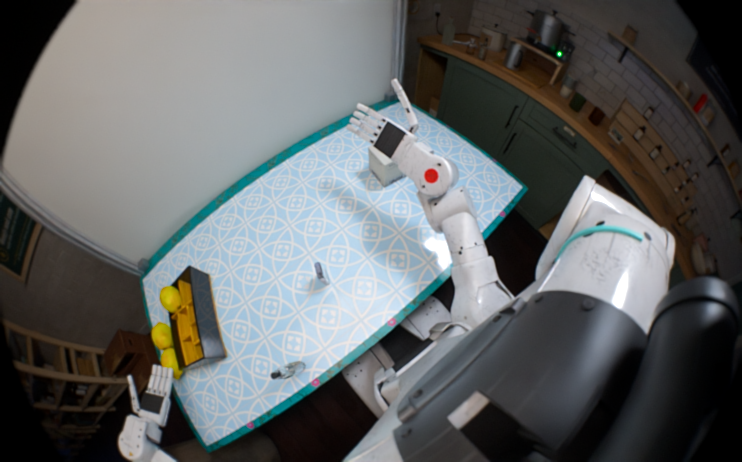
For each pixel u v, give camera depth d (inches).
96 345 24.67
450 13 37.37
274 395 17.03
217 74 15.49
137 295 34.23
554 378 2.22
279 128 26.93
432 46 39.31
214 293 21.23
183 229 24.99
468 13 39.42
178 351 16.85
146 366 32.05
